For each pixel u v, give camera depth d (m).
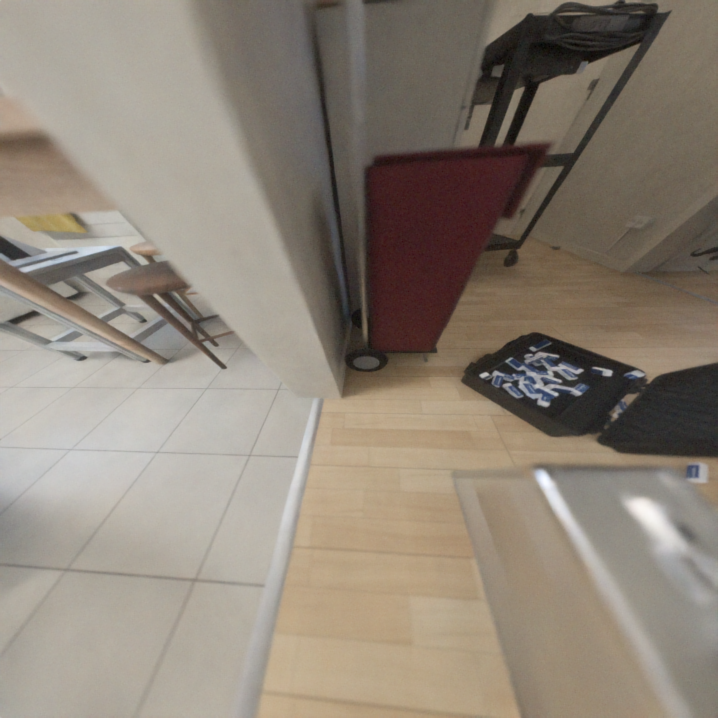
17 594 0.399
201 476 0.544
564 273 1.403
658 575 0.175
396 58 0.415
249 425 0.651
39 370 0.911
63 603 0.388
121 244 1.196
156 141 0.169
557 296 1.169
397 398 0.699
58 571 0.421
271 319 0.359
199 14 0.126
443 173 0.291
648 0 1.147
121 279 0.549
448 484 0.501
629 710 0.158
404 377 0.769
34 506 0.512
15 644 0.355
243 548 0.433
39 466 0.587
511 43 0.735
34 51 0.134
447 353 0.857
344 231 0.711
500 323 0.999
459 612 0.356
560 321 0.986
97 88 0.146
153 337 1.066
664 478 0.227
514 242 1.391
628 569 0.179
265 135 0.229
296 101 0.321
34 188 0.344
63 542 0.456
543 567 0.236
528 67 0.787
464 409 0.654
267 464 0.558
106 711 0.305
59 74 0.142
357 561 0.409
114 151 0.175
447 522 0.447
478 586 0.377
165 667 0.330
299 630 0.350
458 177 0.295
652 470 0.235
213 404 0.720
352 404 0.690
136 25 0.125
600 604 0.178
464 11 0.371
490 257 1.725
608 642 0.172
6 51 0.134
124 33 0.127
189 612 0.371
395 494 0.491
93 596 0.392
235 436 0.625
